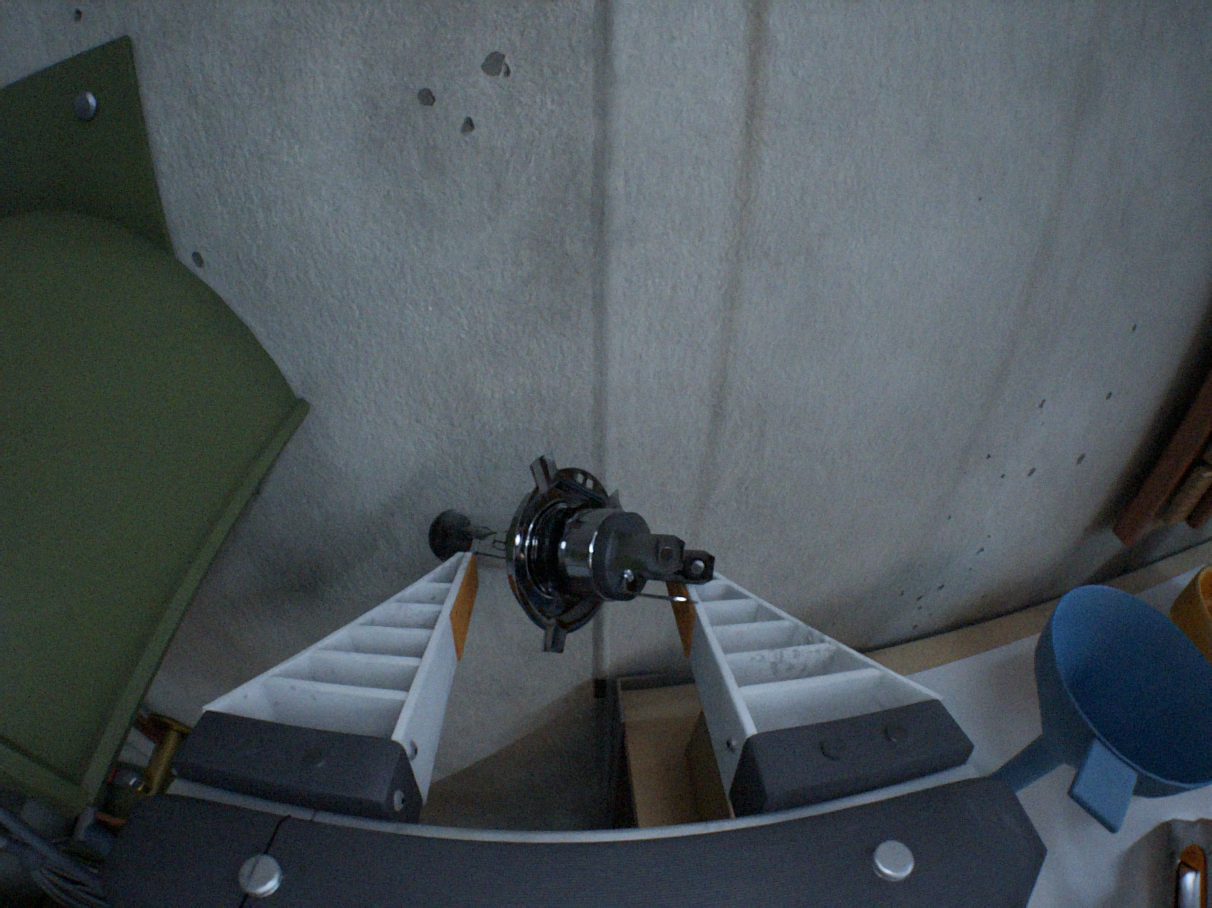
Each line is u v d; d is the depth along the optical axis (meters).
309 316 0.174
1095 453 0.265
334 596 0.265
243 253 0.156
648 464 0.229
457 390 0.199
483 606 0.278
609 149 0.153
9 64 0.092
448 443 0.213
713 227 0.171
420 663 0.089
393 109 0.137
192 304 0.145
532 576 0.120
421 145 0.145
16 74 0.095
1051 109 0.141
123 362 0.111
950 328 0.201
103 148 0.118
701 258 0.177
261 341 0.177
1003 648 0.333
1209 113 0.131
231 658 0.302
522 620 0.288
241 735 0.064
